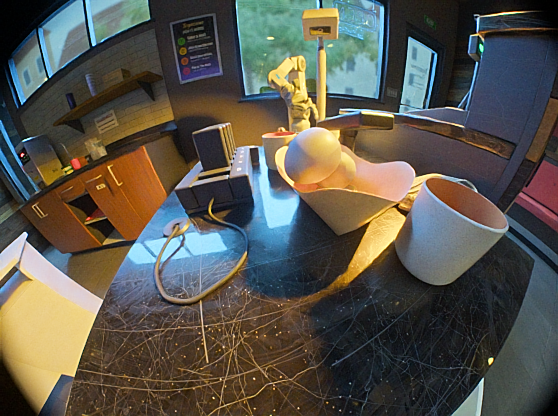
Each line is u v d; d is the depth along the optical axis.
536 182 0.578
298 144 0.131
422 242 0.096
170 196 0.276
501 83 0.079
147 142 0.716
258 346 0.083
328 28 0.442
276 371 0.070
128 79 0.589
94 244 0.908
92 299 0.453
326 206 0.131
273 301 0.111
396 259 0.132
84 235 0.816
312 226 0.182
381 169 0.185
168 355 0.069
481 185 0.161
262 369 0.071
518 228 0.746
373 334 0.083
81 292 0.400
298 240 0.165
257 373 0.068
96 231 0.912
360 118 0.205
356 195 0.105
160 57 0.707
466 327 0.064
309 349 0.081
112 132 0.878
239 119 1.252
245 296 0.115
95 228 0.905
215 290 0.118
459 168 0.197
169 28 0.586
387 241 0.153
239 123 1.274
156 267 0.128
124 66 0.614
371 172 0.198
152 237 0.174
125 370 0.050
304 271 0.133
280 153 0.191
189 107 1.050
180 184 0.194
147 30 0.523
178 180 1.123
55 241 0.683
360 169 0.214
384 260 0.133
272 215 0.204
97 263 0.884
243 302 0.110
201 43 0.746
